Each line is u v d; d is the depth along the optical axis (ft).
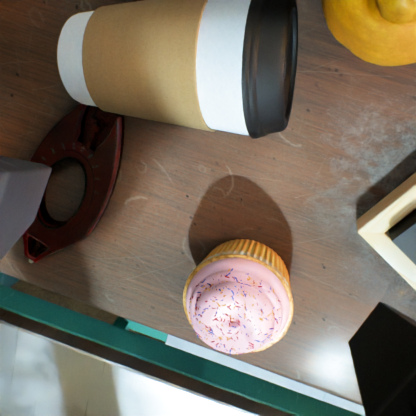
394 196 0.844
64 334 1.287
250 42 0.638
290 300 0.876
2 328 1.275
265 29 0.640
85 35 0.732
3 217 0.209
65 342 1.262
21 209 0.228
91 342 1.286
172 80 0.689
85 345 1.271
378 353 0.263
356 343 0.284
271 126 0.710
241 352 0.866
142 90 0.719
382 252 0.864
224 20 0.655
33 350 1.280
